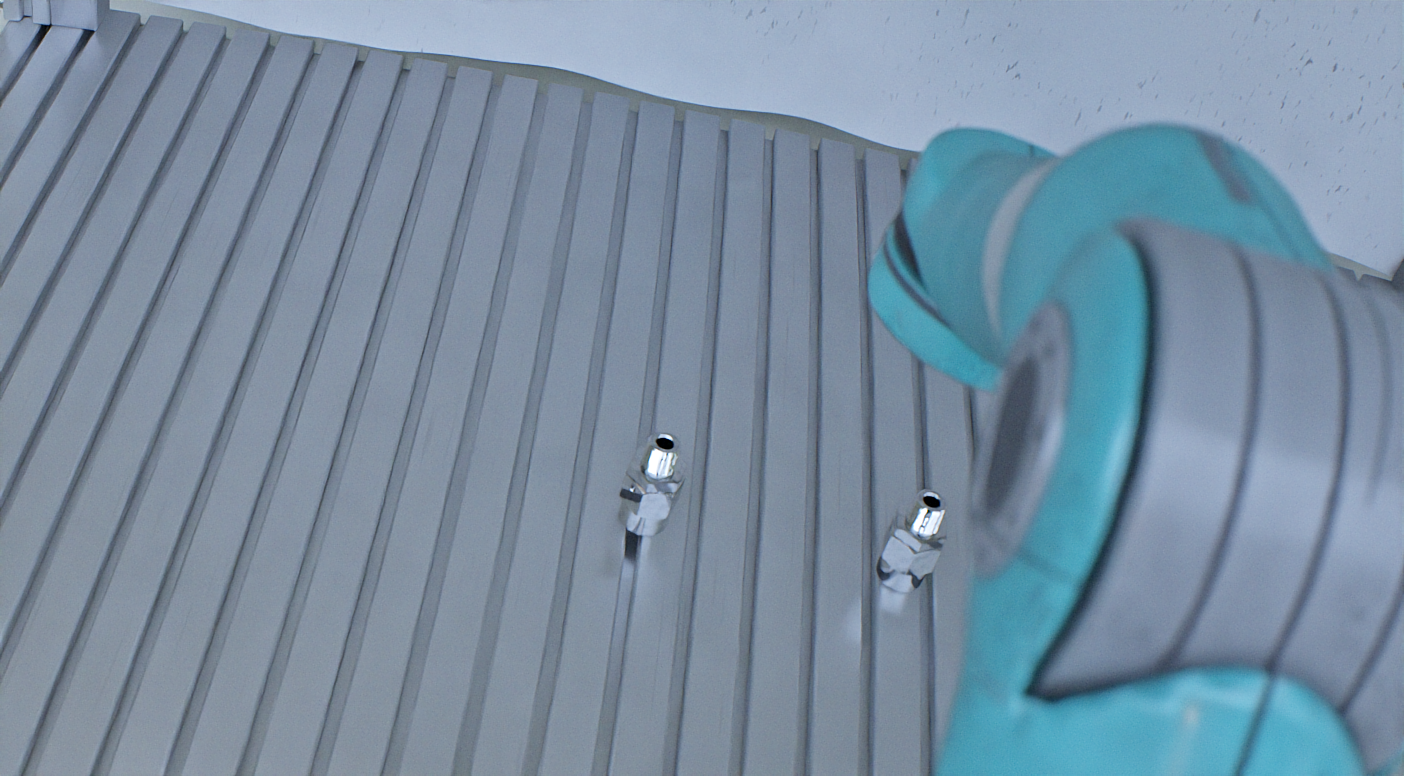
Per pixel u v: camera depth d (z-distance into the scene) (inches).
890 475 40.44
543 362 43.48
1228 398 9.36
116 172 47.68
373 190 47.31
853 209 47.48
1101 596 9.81
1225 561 9.42
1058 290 11.08
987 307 15.51
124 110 49.70
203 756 34.88
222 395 41.79
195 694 36.48
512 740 35.22
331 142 49.58
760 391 42.97
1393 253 46.31
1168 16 43.43
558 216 46.75
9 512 39.18
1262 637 9.54
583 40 50.72
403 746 35.17
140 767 34.68
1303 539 9.25
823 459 40.74
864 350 44.14
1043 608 10.28
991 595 11.06
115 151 48.56
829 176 48.51
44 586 37.76
